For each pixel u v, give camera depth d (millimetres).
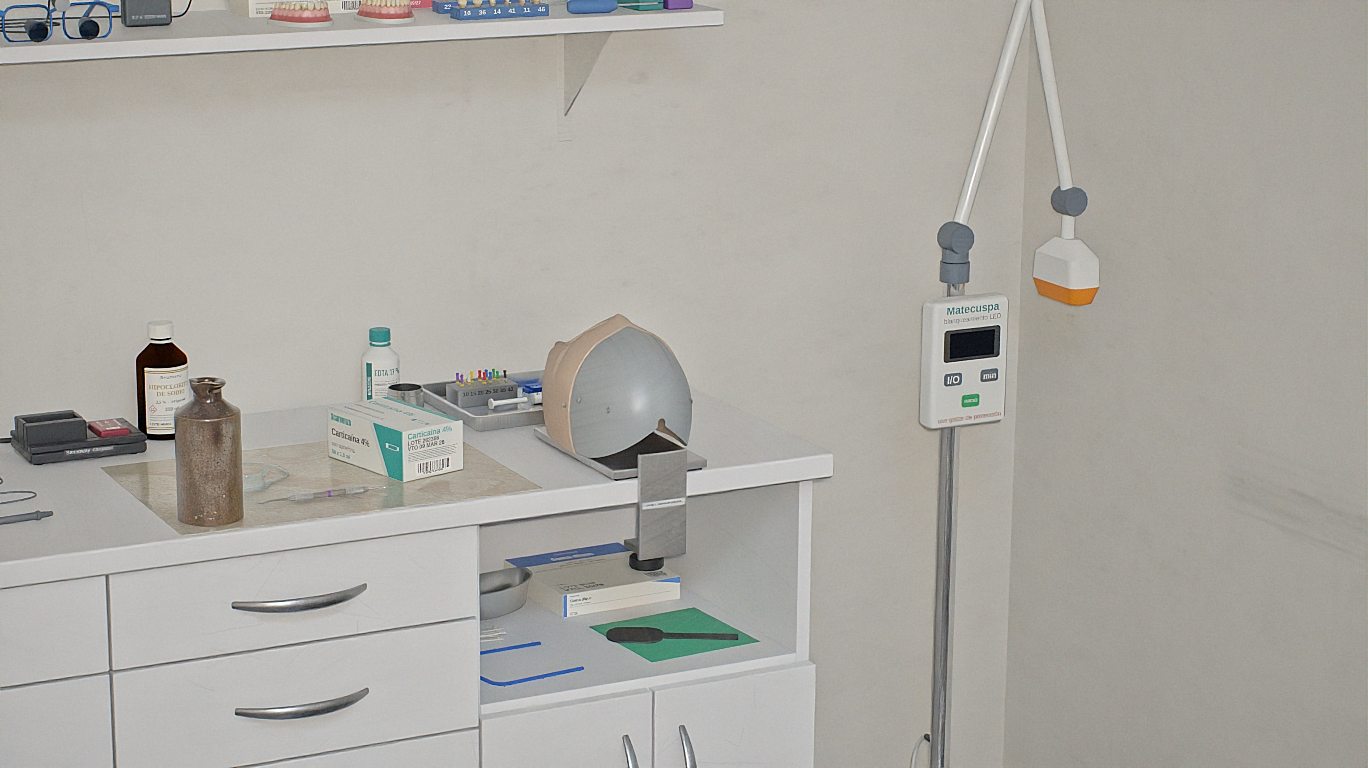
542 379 3718
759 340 3909
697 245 3833
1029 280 4064
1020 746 4208
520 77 3664
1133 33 3791
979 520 4141
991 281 4062
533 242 3722
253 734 3165
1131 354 3867
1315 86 3480
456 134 3641
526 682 3384
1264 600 3669
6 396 3447
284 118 3532
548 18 3410
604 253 3773
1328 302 3500
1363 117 3410
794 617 3488
